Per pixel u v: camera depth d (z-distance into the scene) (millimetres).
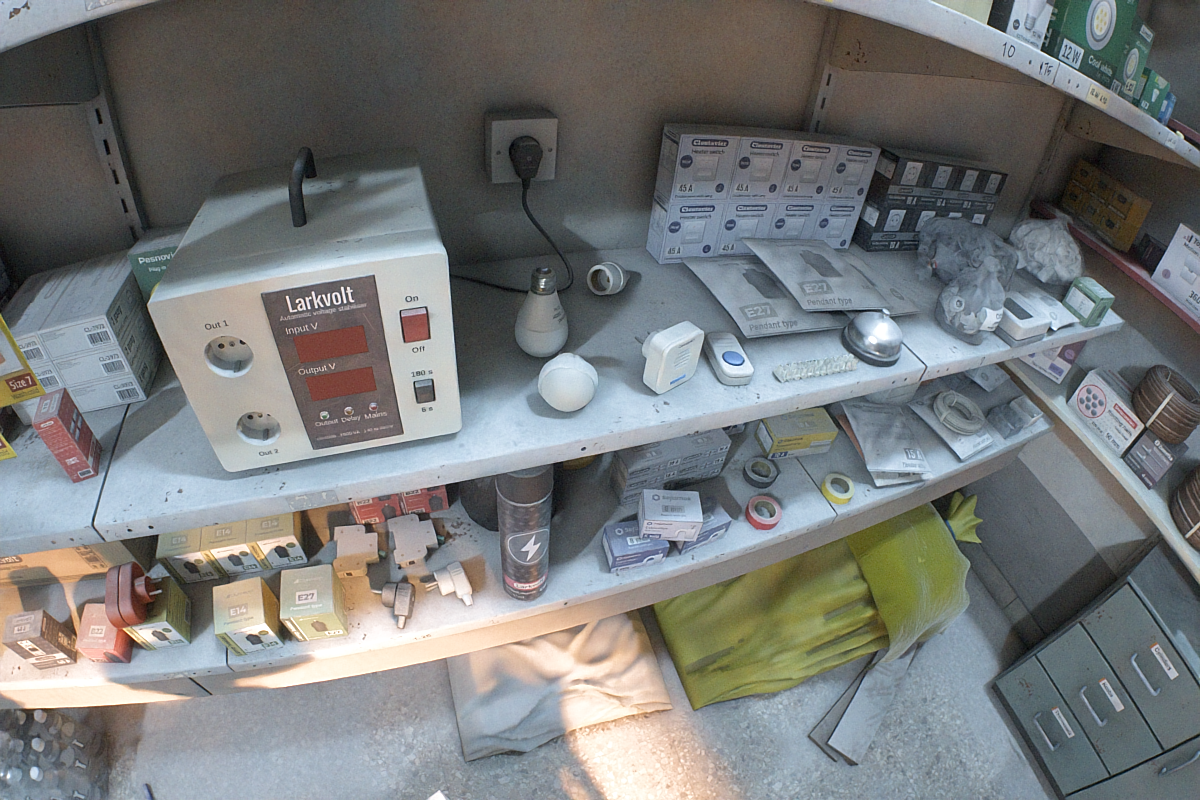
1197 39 678
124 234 553
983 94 846
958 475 1112
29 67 295
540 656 1330
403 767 1220
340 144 614
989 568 1685
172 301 335
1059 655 1137
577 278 763
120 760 1050
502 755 1276
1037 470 1478
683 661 1470
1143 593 904
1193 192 837
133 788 1006
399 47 559
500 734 1223
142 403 523
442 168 684
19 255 509
